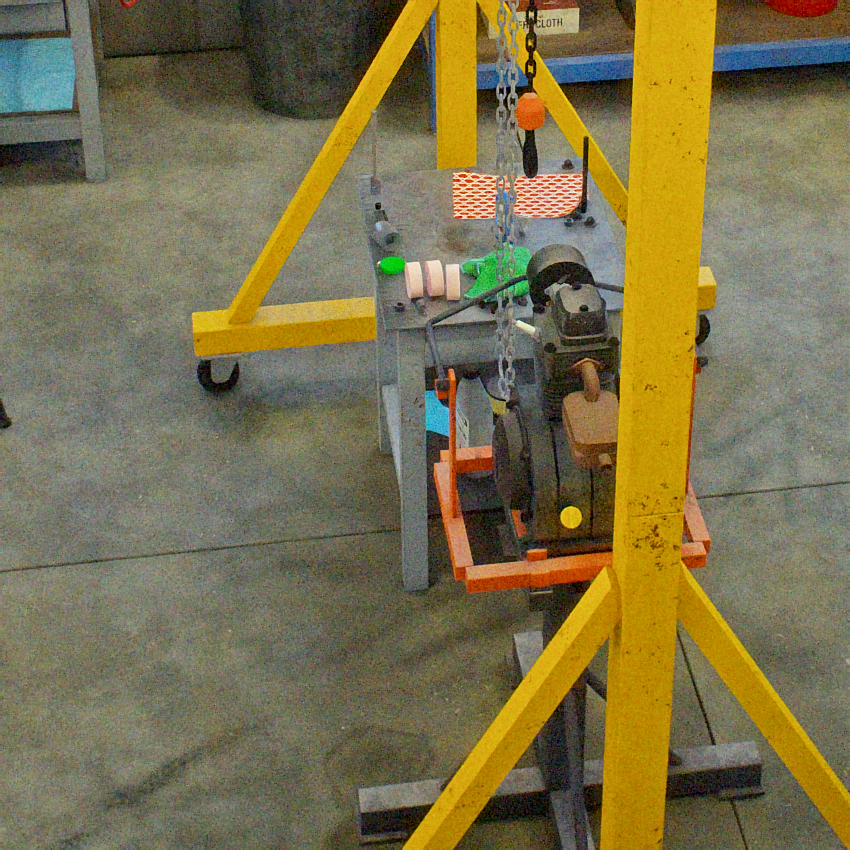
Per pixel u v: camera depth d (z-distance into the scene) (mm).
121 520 4744
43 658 4389
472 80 4770
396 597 4547
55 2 5613
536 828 4030
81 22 5648
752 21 6301
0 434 4991
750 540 4706
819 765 3308
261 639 4439
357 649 4417
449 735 4222
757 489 4849
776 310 5429
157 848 3983
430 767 4153
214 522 4741
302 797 4088
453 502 3636
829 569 4630
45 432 4998
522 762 4165
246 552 4660
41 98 5882
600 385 3505
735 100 6312
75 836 4005
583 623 3077
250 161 6006
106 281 5511
